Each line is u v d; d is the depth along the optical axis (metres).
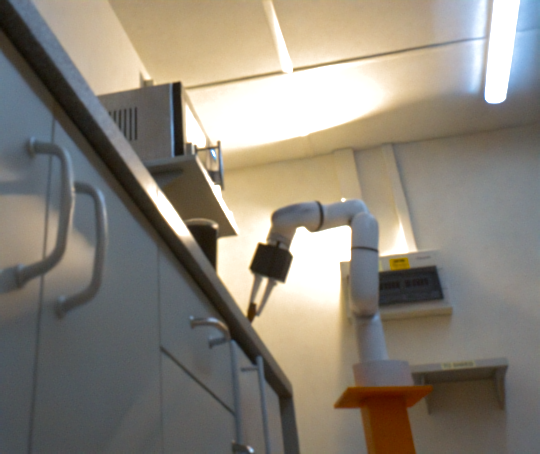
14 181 0.688
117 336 0.874
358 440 3.223
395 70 3.395
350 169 3.890
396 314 3.391
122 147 0.962
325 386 3.381
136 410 0.889
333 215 2.313
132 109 2.187
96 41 2.722
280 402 2.091
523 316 3.315
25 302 0.662
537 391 3.139
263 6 3.008
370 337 2.082
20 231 0.680
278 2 2.995
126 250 0.968
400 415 1.952
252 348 1.678
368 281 2.081
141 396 0.916
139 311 0.972
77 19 2.558
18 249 0.669
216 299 1.401
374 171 3.901
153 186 1.073
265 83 3.465
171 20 3.078
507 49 3.160
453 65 3.369
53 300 0.721
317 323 3.547
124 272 0.944
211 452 1.192
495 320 3.338
